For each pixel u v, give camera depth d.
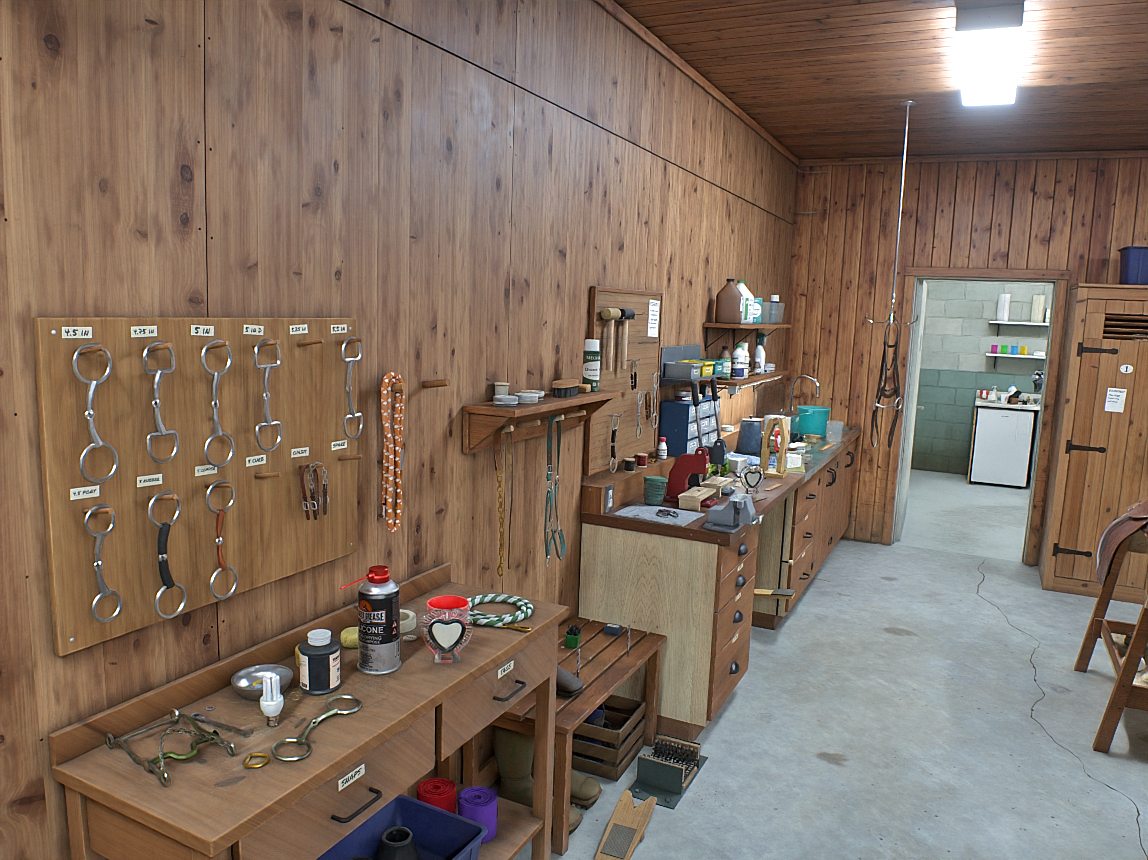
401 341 2.300
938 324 9.504
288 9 1.820
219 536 1.719
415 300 2.338
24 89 1.336
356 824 1.629
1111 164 5.497
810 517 4.914
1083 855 2.680
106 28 1.451
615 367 3.587
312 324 1.963
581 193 3.189
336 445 2.077
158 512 1.632
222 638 1.831
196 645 1.768
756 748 3.343
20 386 1.384
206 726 1.645
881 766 3.226
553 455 3.193
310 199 1.942
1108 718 3.328
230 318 1.746
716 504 3.676
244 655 1.856
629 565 3.396
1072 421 5.270
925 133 5.310
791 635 4.557
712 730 3.481
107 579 1.544
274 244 1.858
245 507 1.832
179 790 1.422
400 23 2.159
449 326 2.498
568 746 2.585
